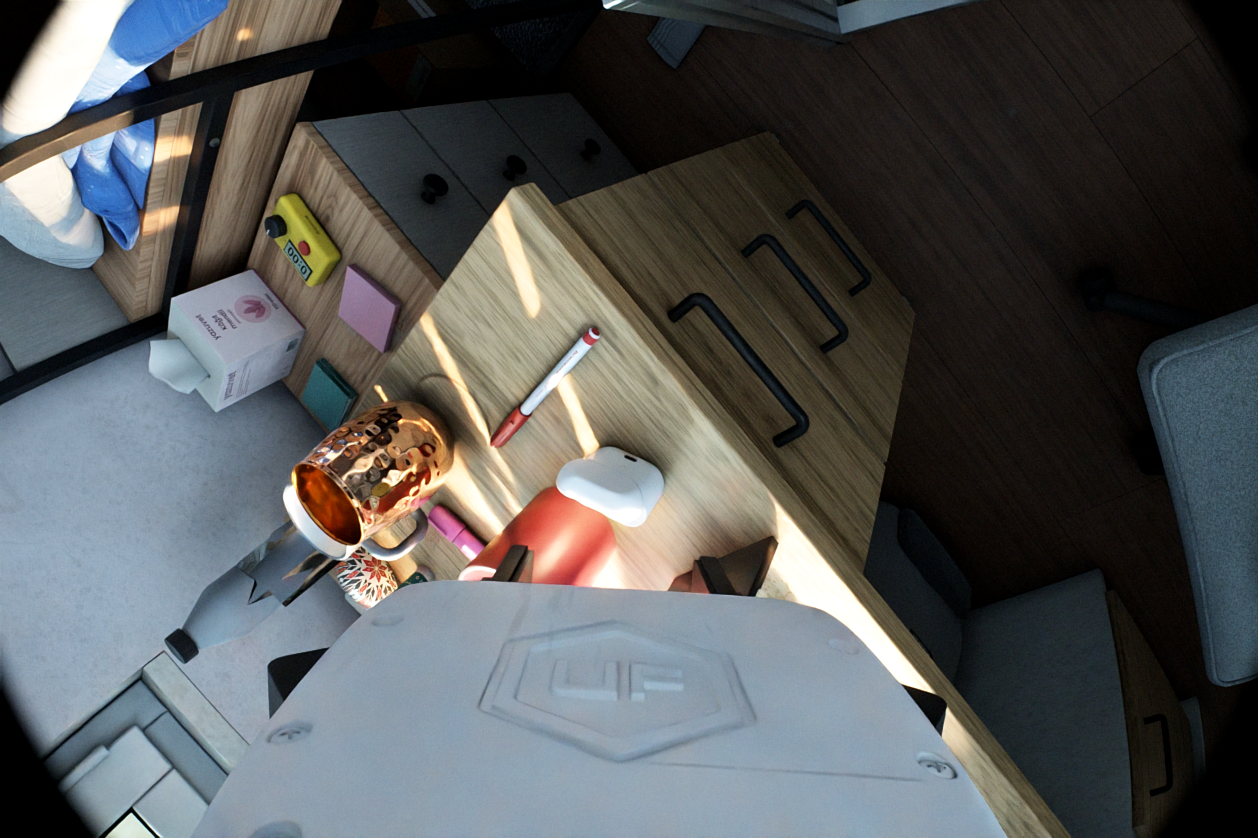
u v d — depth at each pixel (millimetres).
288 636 713
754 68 948
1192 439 499
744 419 456
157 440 718
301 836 53
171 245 672
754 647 102
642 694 83
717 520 420
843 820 59
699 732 75
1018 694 959
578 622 107
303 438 848
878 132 910
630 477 401
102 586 606
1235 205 716
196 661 634
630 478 377
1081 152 793
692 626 109
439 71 997
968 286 949
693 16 406
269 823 54
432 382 493
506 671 87
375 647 94
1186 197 748
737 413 454
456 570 611
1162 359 493
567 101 1027
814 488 472
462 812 57
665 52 974
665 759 68
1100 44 721
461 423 500
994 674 1033
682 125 1043
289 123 658
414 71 1152
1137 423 911
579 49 1061
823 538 404
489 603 114
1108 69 730
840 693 88
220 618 561
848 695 88
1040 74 774
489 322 434
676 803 60
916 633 976
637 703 82
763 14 464
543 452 470
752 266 607
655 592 126
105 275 712
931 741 78
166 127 524
